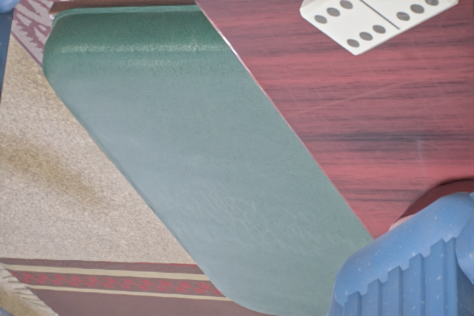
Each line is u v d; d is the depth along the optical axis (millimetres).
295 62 436
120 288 2280
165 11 836
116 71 845
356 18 390
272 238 950
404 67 417
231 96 817
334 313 222
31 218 2174
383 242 216
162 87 838
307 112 459
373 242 220
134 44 832
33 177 2039
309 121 463
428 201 451
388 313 208
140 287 2245
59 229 2171
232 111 830
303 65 436
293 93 452
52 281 2364
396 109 438
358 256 220
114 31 846
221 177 901
